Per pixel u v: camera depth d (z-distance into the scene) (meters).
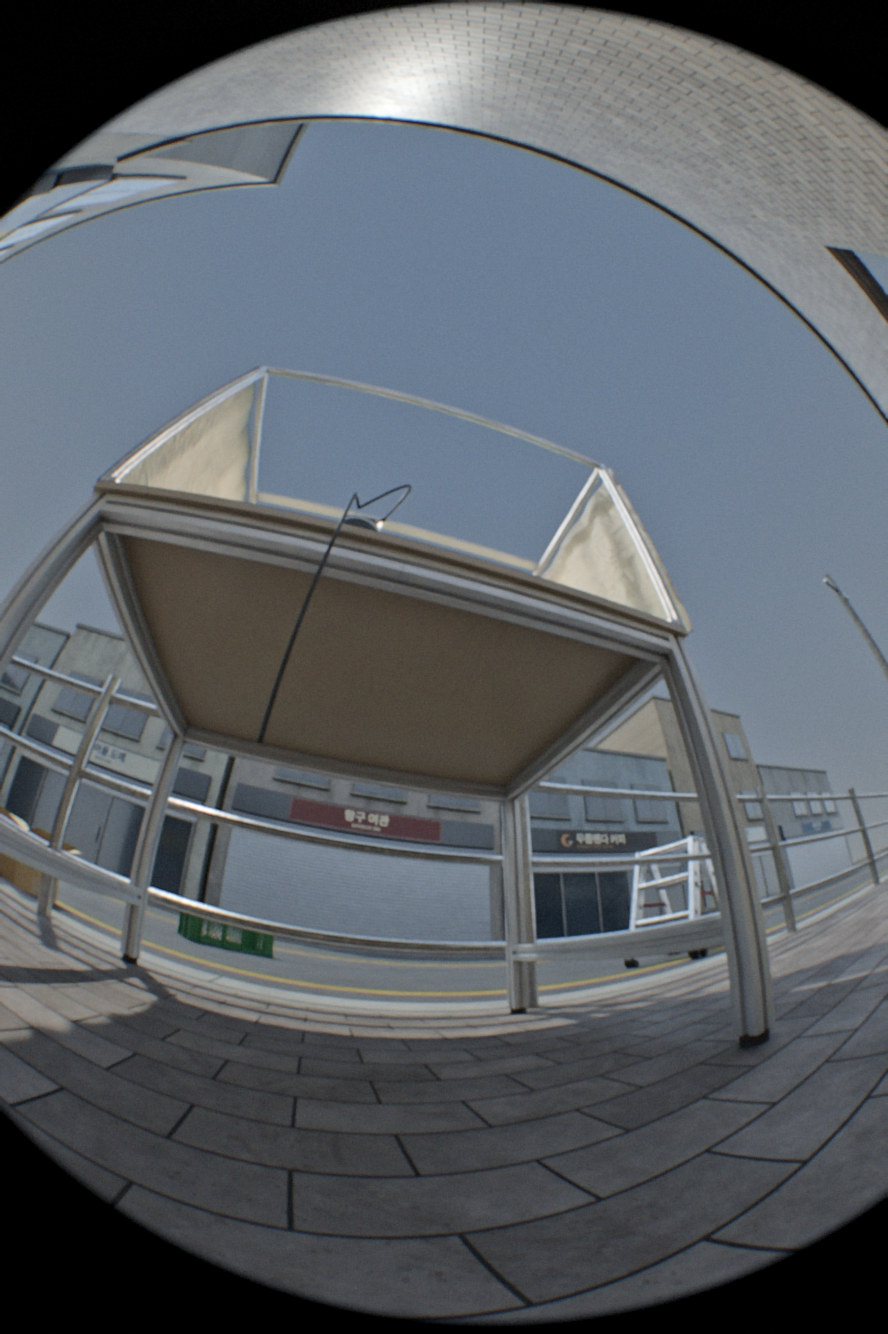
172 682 0.879
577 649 0.819
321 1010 0.767
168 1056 0.219
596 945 0.715
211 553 0.592
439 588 0.626
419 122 0.762
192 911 0.817
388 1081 0.354
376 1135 0.195
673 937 0.557
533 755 1.186
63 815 0.739
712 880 2.197
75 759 0.853
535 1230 0.061
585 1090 0.317
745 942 0.420
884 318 0.809
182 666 0.828
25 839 0.297
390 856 1.180
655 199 1.154
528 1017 0.849
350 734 1.073
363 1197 0.089
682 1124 0.177
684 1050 0.393
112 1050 0.156
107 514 0.444
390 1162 0.147
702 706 0.682
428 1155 0.168
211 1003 0.539
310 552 0.558
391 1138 0.193
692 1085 0.261
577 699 0.960
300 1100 0.238
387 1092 0.313
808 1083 0.156
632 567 1.090
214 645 0.776
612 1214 0.068
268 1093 0.231
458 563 0.647
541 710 0.993
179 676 0.859
